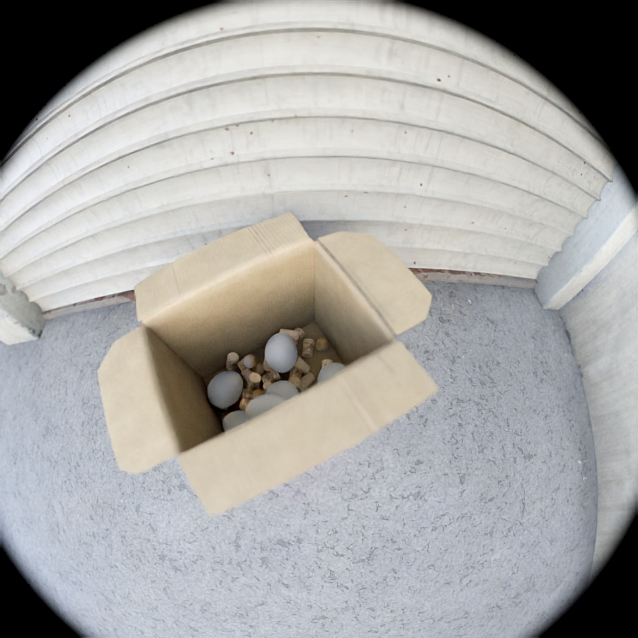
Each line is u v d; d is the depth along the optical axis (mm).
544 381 535
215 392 453
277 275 406
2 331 509
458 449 484
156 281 351
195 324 396
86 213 371
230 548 412
